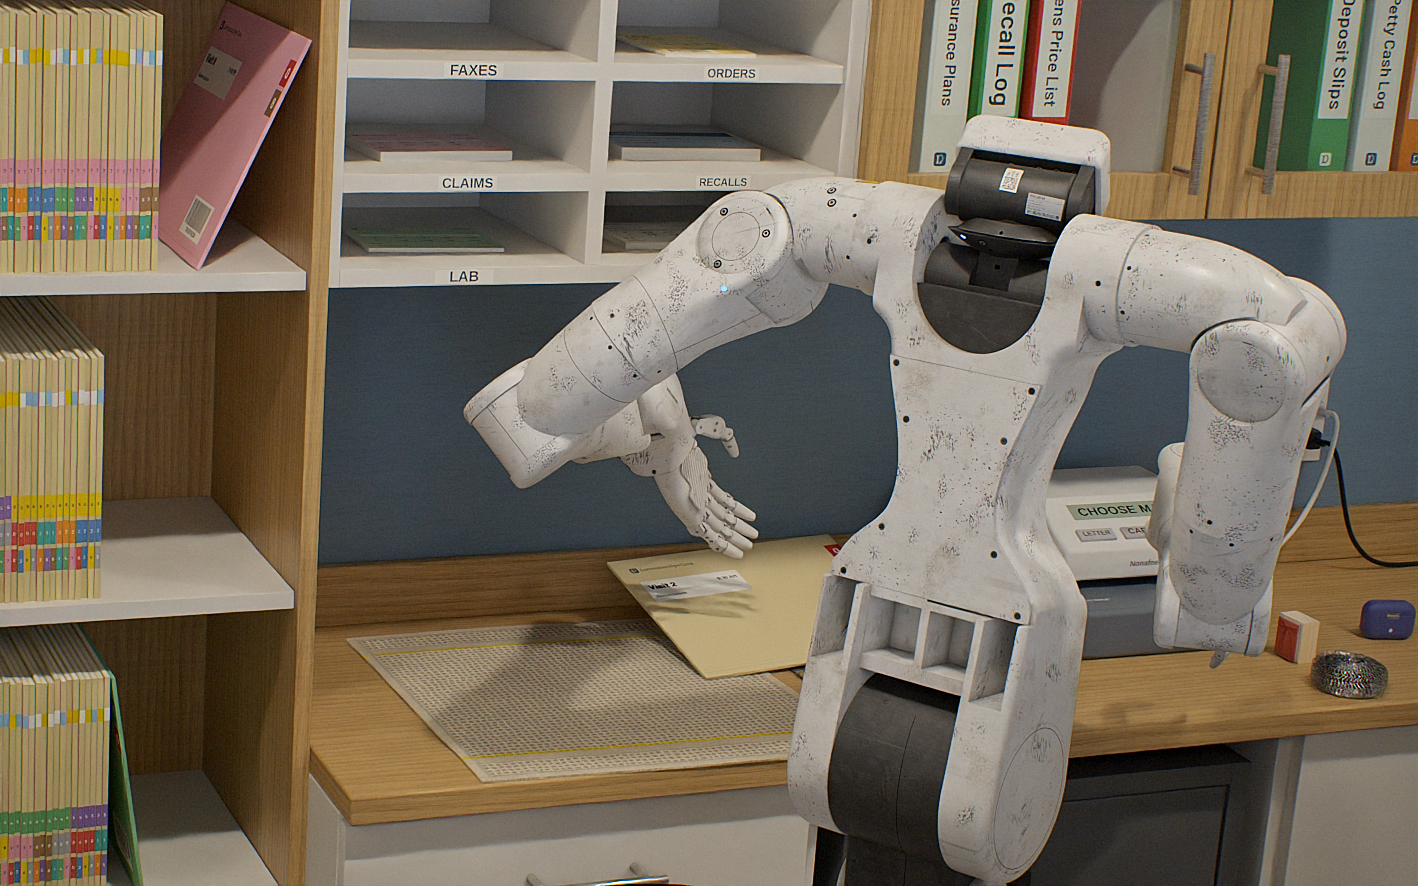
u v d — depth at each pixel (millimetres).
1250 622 2302
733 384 3171
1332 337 2178
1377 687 3030
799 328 3184
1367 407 3525
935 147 2851
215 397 2917
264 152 2697
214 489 2936
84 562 2583
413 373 3019
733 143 2843
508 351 3054
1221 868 3033
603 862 2711
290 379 2640
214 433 2927
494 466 3085
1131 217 2897
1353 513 3541
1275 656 3149
